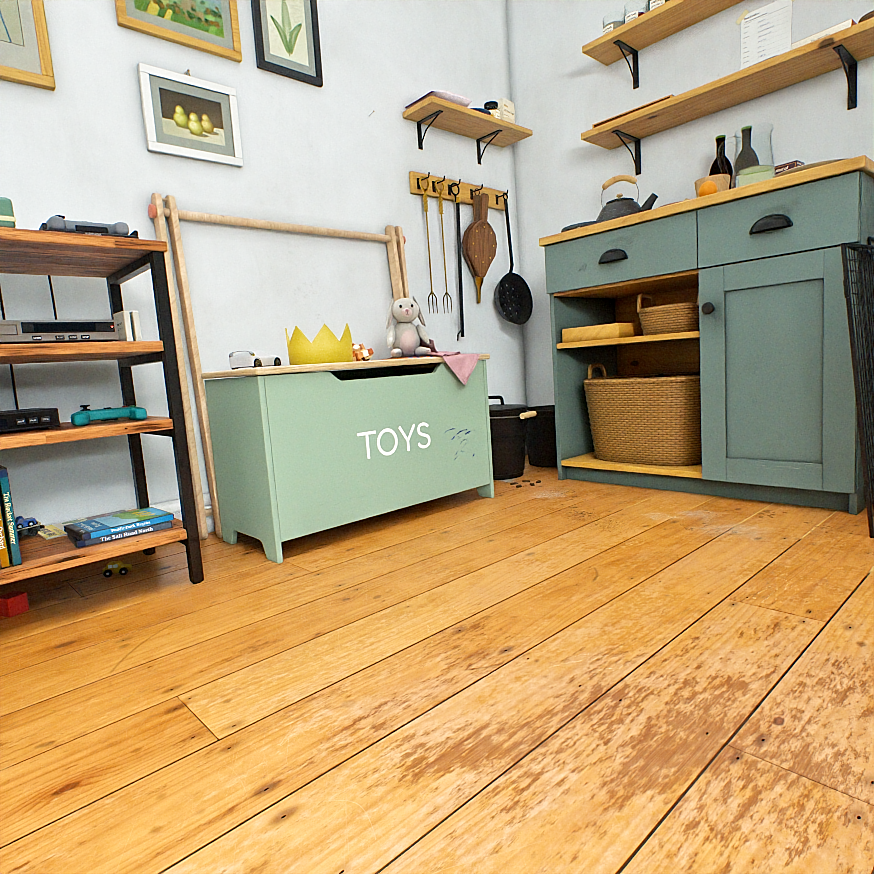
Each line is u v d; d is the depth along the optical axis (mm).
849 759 643
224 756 723
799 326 1534
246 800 645
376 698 825
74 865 575
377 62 2140
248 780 677
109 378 1588
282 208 1909
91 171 1541
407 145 2248
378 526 1719
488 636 986
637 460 1986
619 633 964
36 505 1488
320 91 1987
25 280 1454
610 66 2280
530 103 2564
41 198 1470
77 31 1509
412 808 616
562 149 2479
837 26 1654
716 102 1945
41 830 624
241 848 580
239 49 1775
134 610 1212
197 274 1734
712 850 540
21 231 1091
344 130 2056
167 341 1277
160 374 1675
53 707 864
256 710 817
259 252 1862
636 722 732
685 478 1854
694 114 2032
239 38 1773
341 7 2029
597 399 2058
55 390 1505
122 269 1411
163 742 760
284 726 775
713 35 2002
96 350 1188
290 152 1921
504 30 2590
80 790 682
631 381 1935
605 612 1045
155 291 1267
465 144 2456
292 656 965
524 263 2700
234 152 1780
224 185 1778
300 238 1957
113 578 1424
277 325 1913
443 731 741
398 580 1274
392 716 780
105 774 706
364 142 2115
